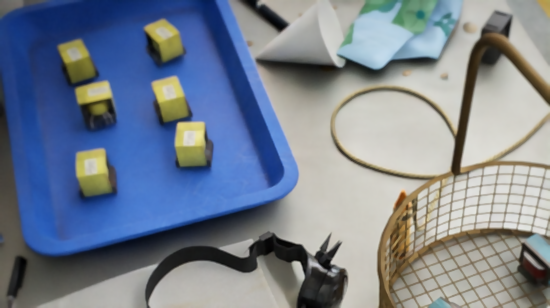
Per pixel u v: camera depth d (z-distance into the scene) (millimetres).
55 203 786
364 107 857
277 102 866
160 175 805
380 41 885
